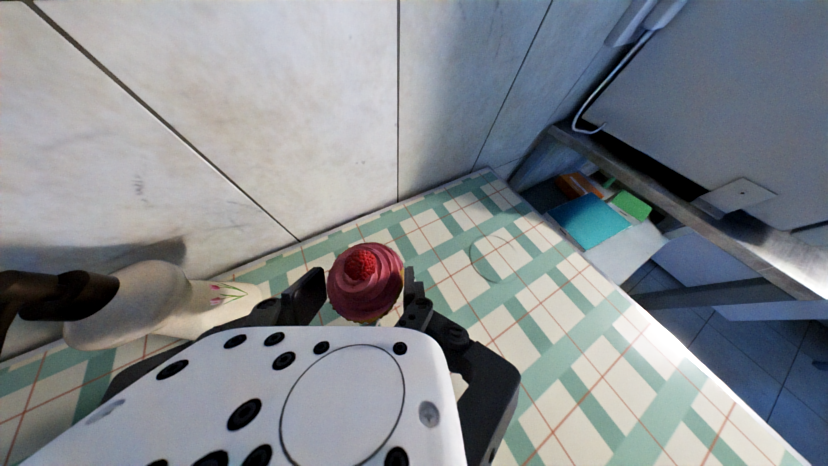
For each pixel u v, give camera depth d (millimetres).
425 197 366
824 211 237
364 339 66
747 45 238
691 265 967
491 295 274
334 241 307
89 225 159
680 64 283
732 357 885
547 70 287
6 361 209
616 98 353
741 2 232
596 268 304
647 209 649
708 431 207
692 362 241
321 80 159
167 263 158
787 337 943
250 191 206
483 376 67
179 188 170
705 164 298
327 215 301
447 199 366
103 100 114
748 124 257
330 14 132
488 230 333
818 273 252
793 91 226
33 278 103
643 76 317
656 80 307
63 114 111
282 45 132
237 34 119
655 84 309
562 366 232
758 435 208
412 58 181
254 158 181
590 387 223
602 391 221
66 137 118
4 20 85
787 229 262
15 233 141
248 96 145
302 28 131
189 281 178
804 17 208
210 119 144
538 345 243
